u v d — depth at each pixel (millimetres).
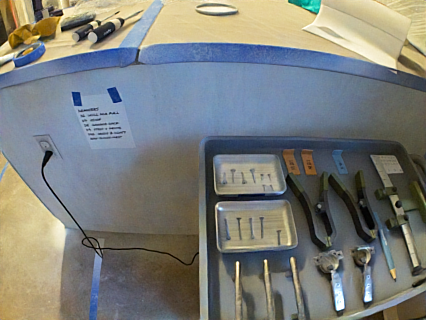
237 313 296
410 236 374
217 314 325
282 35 492
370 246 385
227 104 577
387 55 502
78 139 648
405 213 425
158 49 431
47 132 618
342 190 447
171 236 1145
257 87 538
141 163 739
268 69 500
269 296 310
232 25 520
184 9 623
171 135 652
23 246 1038
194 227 1090
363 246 374
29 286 901
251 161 507
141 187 839
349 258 374
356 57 455
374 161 505
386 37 484
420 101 530
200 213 407
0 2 2662
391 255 360
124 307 908
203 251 364
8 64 466
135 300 934
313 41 487
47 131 615
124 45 446
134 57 422
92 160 722
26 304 834
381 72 450
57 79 488
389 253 363
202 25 516
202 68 499
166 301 941
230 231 411
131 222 1056
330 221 401
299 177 492
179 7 642
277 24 549
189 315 903
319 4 702
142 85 526
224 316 323
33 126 594
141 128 629
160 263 1056
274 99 564
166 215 1000
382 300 312
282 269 371
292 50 433
